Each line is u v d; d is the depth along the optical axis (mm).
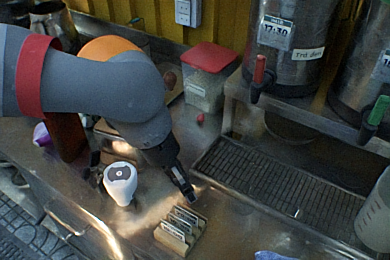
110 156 746
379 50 510
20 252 1447
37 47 389
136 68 441
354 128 615
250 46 665
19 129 867
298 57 609
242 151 813
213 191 725
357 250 600
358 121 606
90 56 469
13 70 377
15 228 1547
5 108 399
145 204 695
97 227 742
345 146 842
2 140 834
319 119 646
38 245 1485
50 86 397
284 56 614
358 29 545
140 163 744
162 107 537
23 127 874
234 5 919
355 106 597
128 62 437
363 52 540
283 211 683
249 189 704
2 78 372
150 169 770
